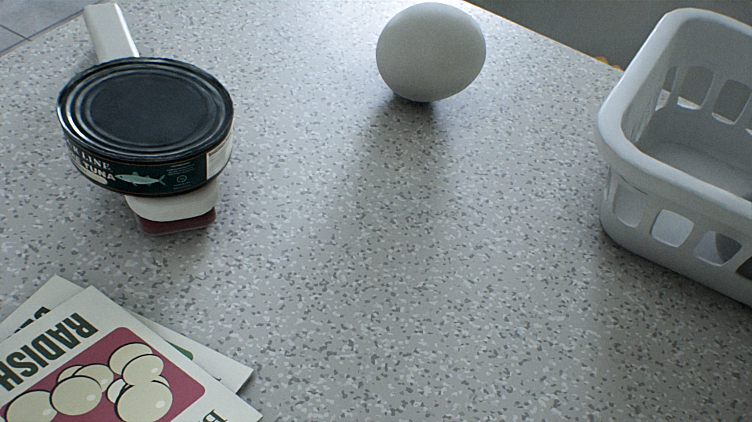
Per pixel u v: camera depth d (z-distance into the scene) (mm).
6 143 438
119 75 394
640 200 481
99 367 348
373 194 455
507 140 504
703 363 409
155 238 410
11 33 1891
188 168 371
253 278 402
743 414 392
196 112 385
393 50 468
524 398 379
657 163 372
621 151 374
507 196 470
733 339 423
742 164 516
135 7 538
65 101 375
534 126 517
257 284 400
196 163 372
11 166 427
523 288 425
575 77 561
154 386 346
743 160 516
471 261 432
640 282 440
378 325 394
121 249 402
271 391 361
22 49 493
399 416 363
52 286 376
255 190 443
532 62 565
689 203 370
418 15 462
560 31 1149
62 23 1943
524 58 567
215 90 397
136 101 384
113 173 366
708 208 366
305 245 422
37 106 461
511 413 373
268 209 435
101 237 405
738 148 513
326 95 507
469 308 410
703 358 412
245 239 418
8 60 484
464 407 371
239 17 548
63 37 506
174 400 343
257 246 416
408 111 509
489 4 1145
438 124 505
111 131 368
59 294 374
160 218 389
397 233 438
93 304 369
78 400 336
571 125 524
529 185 479
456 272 425
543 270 435
